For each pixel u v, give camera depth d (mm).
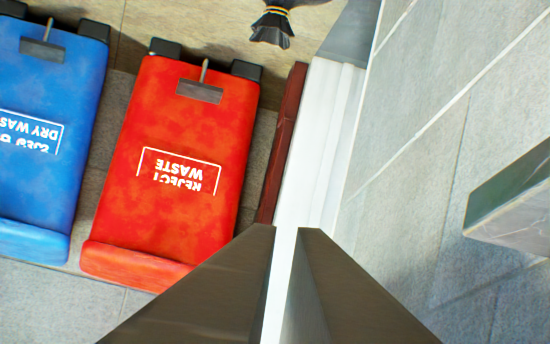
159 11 3755
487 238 864
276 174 3820
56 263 4026
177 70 3936
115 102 4309
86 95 3883
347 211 2631
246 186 4318
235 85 3952
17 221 3765
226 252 94
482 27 1914
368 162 2541
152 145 3875
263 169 4336
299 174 3747
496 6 1865
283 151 3836
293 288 99
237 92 3948
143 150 3862
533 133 1543
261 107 4371
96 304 4181
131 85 4327
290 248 3704
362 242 2400
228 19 3697
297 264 98
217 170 3881
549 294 1348
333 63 3821
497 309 1506
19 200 3782
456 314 1667
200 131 3905
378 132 2518
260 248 96
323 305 89
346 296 90
